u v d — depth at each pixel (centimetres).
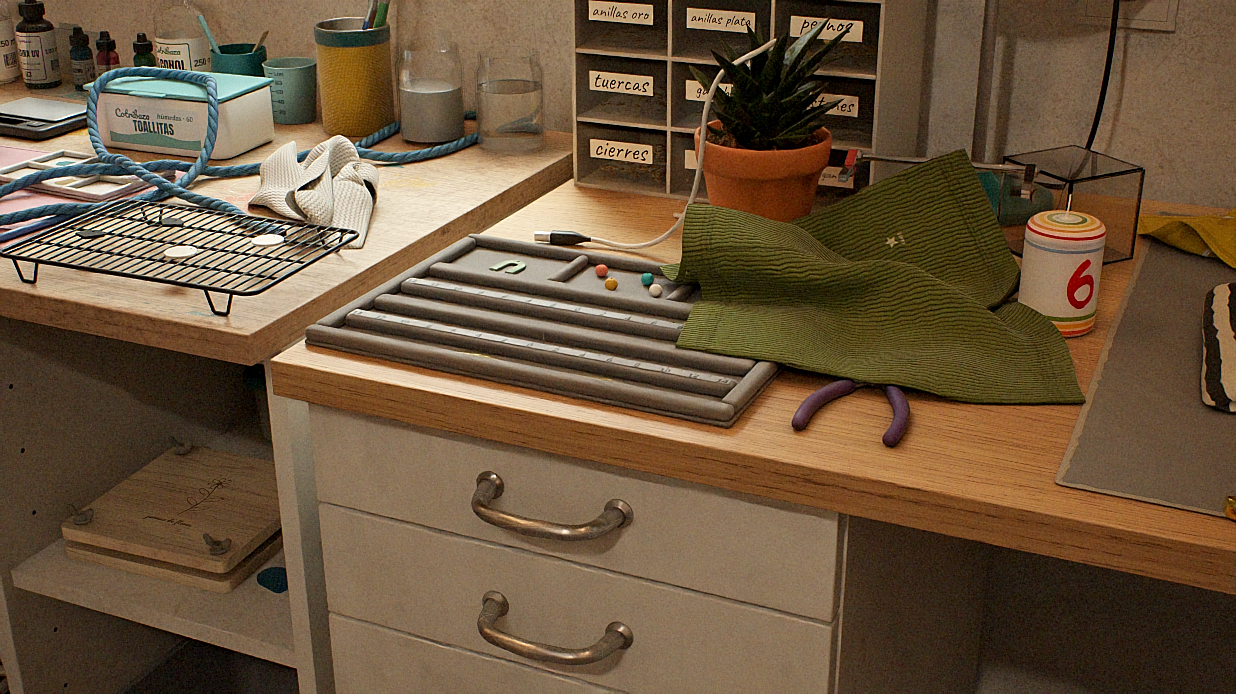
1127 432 90.6
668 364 99.7
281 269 112.0
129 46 180.8
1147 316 108.0
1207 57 130.6
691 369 98.9
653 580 99.0
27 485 135.8
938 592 128.7
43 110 159.8
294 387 101.7
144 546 132.5
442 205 133.5
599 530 95.1
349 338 102.2
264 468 145.9
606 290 110.0
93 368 141.2
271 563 136.4
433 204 133.7
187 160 147.3
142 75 151.2
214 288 108.4
